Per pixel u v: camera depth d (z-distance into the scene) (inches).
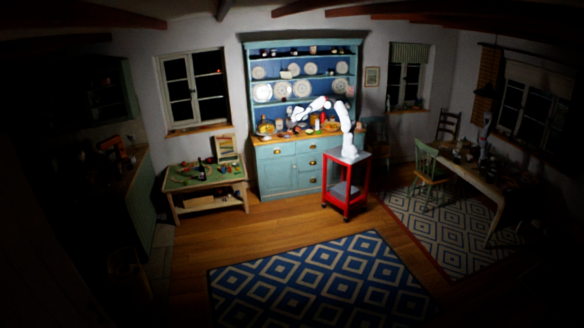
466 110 161.07
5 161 31.42
